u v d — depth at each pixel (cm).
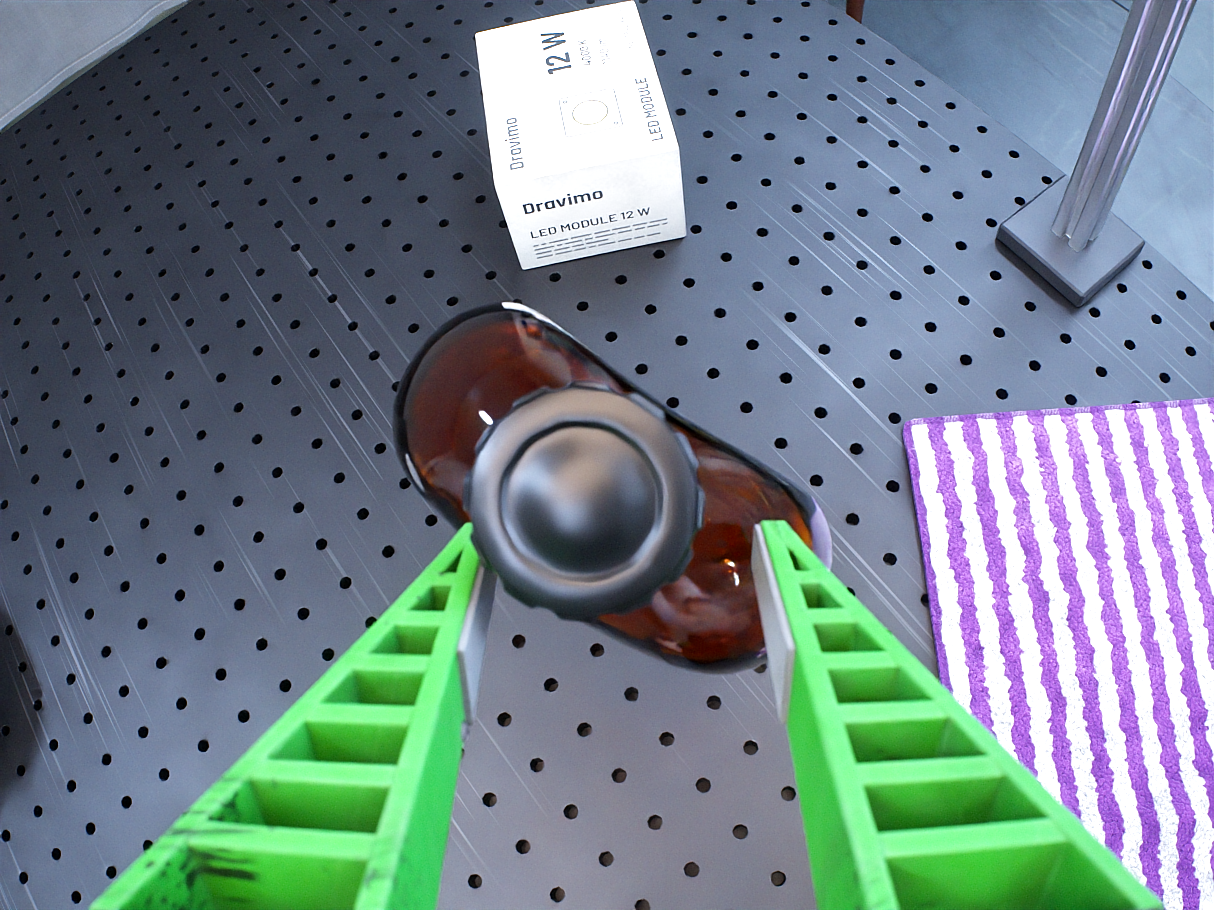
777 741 39.3
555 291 50.4
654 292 49.6
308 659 43.6
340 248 53.9
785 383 47.6
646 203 47.8
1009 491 42.0
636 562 12.4
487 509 12.6
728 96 55.0
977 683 38.7
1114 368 44.3
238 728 42.6
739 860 37.4
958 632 39.7
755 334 47.7
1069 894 8.5
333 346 50.9
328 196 55.8
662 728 40.2
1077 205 44.4
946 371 45.5
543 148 45.6
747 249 50.0
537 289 50.7
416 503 46.3
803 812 11.2
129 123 62.4
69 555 47.8
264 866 8.9
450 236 53.0
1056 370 44.7
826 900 9.7
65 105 65.0
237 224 56.0
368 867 8.6
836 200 50.7
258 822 10.0
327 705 11.0
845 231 49.7
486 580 14.3
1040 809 9.0
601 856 38.8
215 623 45.0
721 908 36.7
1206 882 33.3
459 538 15.0
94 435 50.9
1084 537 40.6
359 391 49.5
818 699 10.9
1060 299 46.3
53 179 61.3
